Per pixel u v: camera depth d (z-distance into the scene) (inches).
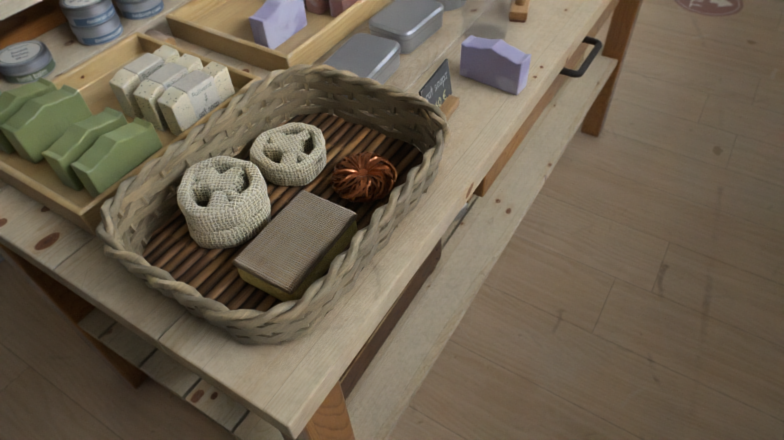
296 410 17.23
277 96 25.78
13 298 56.96
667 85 78.70
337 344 18.74
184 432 47.07
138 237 21.09
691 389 48.37
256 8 34.32
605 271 57.15
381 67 27.74
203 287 20.17
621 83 79.34
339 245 20.47
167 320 19.58
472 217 47.24
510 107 27.33
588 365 50.16
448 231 46.26
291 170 22.81
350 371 34.84
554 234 60.70
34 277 36.66
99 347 43.98
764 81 78.69
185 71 26.12
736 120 73.01
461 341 52.17
